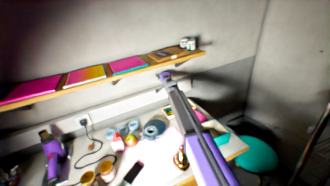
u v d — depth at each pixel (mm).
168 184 716
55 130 931
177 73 1176
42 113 913
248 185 1506
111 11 831
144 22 922
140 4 873
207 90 1385
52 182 785
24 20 718
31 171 884
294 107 1285
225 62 1326
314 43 1069
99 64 921
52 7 734
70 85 690
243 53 1364
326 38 1018
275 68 1319
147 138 922
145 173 775
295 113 1293
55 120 930
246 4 1158
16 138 866
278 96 1367
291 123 1346
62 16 761
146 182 736
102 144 977
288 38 1181
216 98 1480
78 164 874
